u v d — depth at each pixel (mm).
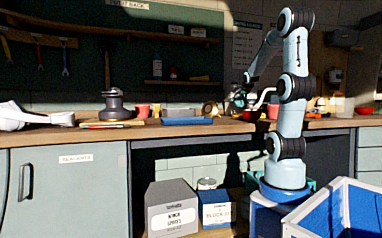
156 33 1477
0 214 845
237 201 1645
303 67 742
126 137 924
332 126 1302
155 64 1517
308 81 731
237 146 1899
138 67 1559
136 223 1357
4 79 1333
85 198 918
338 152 1515
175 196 1260
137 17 1531
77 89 1445
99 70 1479
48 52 1379
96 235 945
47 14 1368
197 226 1262
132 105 1586
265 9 1881
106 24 1471
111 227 962
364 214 899
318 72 1948
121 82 1530
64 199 894
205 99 1767
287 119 783
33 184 857
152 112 1607
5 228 853
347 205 929
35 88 1373
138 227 1314
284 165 800
